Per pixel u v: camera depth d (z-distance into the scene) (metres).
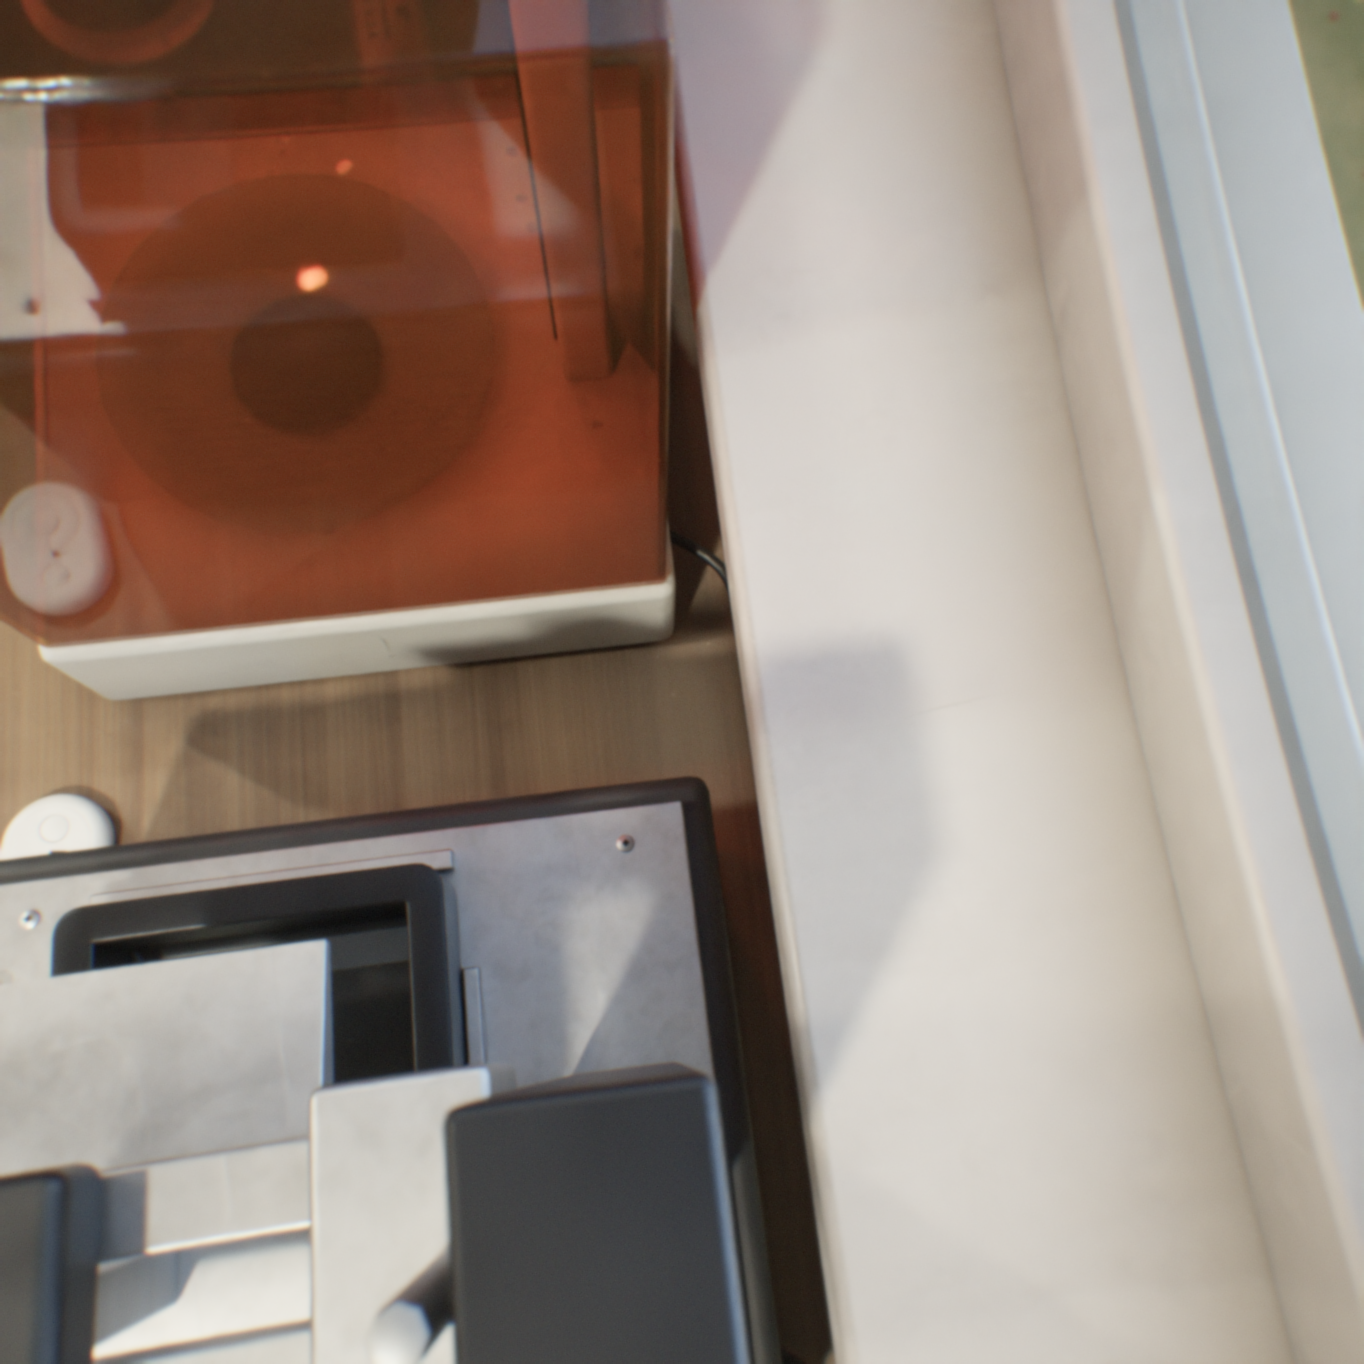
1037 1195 0.303
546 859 0.441
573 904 0.437
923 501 0.347
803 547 0.344
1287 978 0.275
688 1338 0.167
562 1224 0.170
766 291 0.363
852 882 0.321
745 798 0.579
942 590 0.341
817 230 0.368
